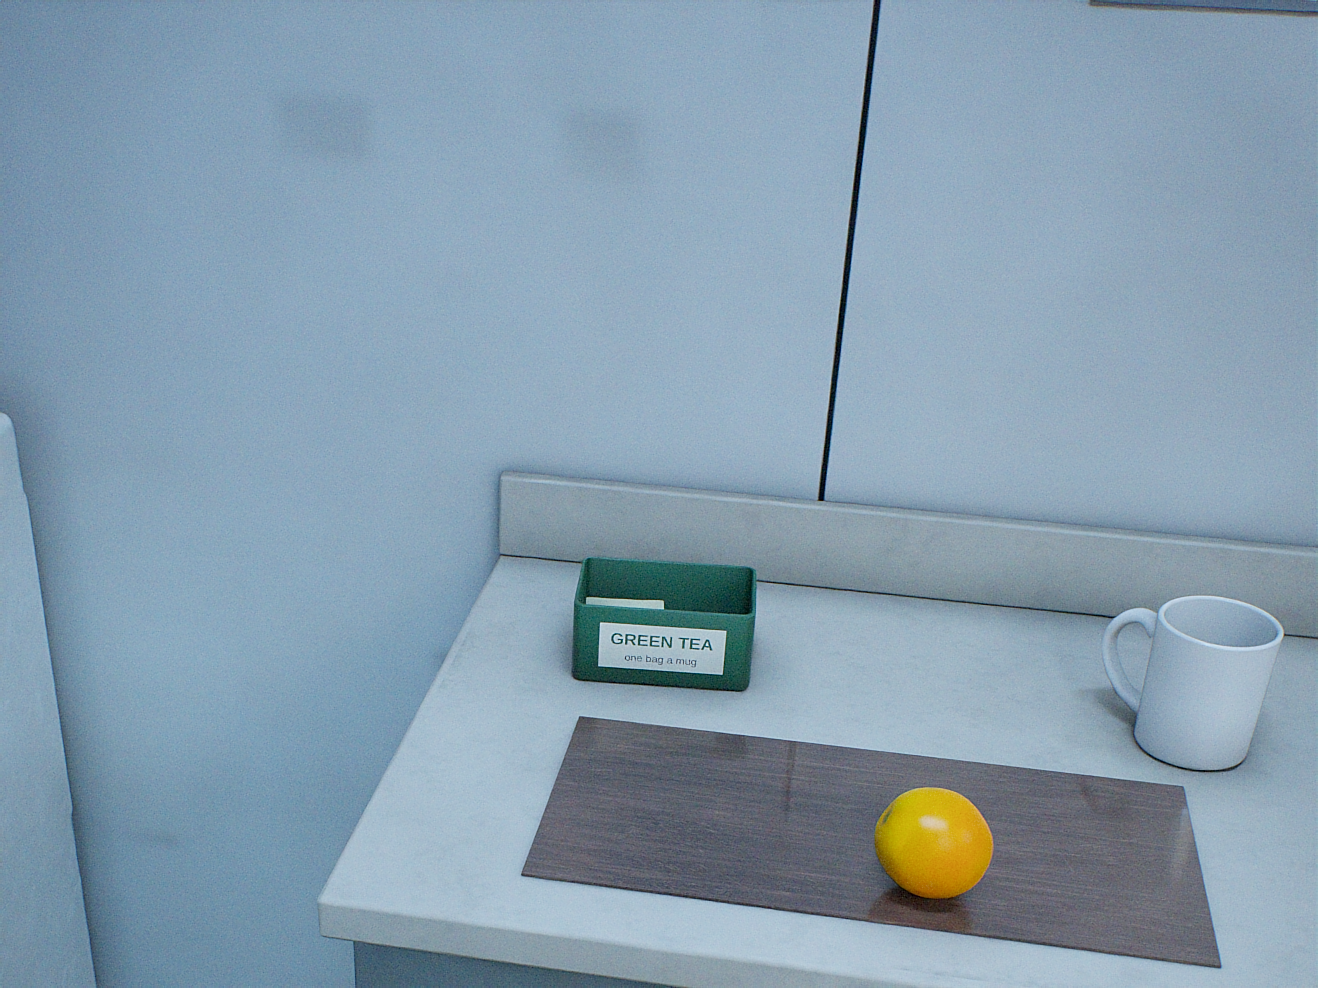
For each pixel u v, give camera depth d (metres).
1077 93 1.201
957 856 1.006
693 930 1.020
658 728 1.214
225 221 1.370
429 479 1.451
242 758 1.640
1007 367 1.307
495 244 1.337
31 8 1.314
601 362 1.369
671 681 1.265
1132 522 1.350
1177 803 1.143
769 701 1.254
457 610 1.511
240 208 1.362
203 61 1.309
